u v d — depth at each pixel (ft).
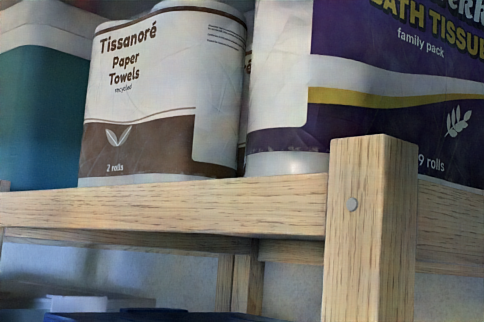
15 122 3.214
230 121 2.268
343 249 1.170
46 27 3.274
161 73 2.242
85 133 2.529
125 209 1.715
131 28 2.433
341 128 1.669
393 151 1.166
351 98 1.695
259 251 3.492
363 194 1.158
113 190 1.774
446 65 2.031
